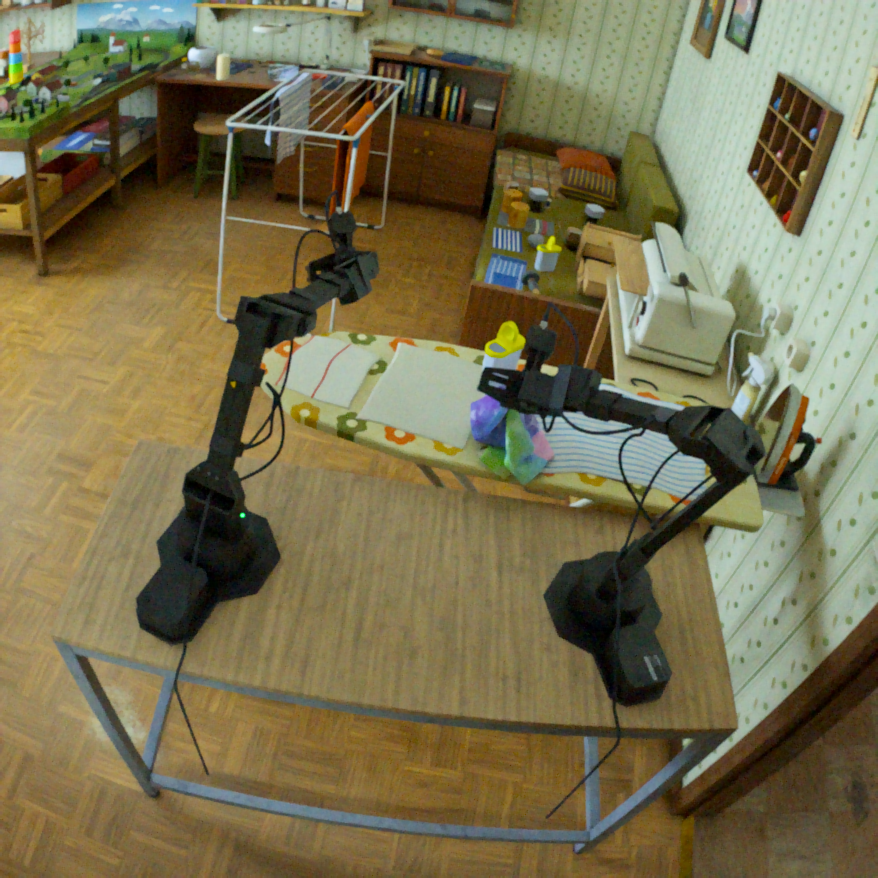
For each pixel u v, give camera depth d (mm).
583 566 1257
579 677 1094
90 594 1059
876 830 1631
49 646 1789
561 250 3059
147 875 1373
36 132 2621
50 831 1385
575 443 1435
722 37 2627
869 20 1291
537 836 1504
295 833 1548
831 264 1526
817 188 1627
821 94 1614
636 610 1116
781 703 1329
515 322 2629
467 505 1340
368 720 1827
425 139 3884
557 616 1169
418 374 1524
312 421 1379
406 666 1070
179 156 4137
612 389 1591
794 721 1276
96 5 3692
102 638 1005
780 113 1844
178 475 1283
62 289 3095
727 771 1466
